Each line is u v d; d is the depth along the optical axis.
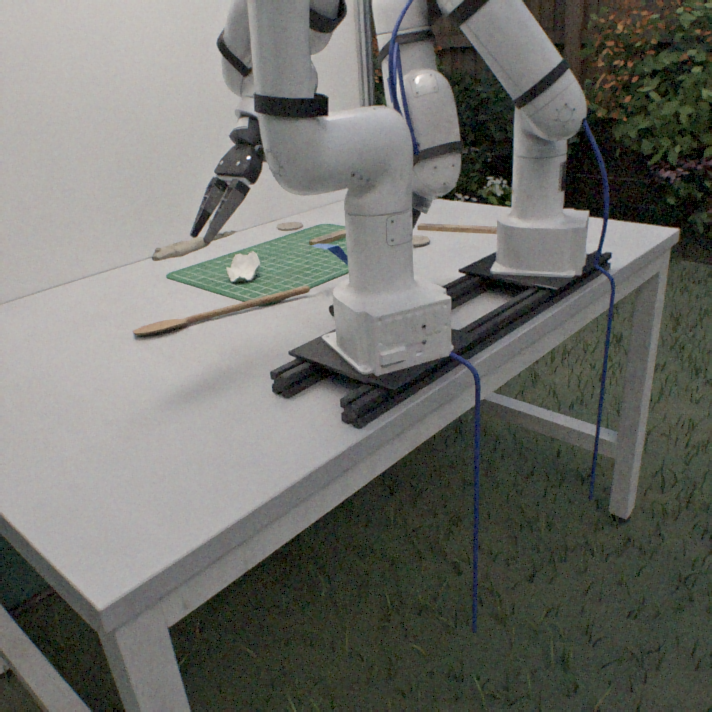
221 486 0.672
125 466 0.716
